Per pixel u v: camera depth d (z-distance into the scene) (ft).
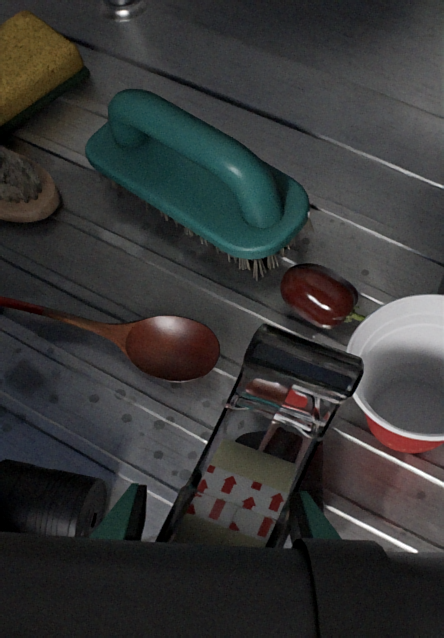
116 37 2.118
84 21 2.153
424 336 1.496
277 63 2.033
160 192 1.768
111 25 2.137
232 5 1.948
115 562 0.249
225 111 2.008
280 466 0.681
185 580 0.241
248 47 2.061
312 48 1.942
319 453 1.541
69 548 0.258
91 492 1.542
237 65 2.042
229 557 0.259
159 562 0.251
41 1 2.199
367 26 1.761
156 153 1.807
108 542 0.270
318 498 1.505
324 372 0.628
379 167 1.906
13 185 1.862
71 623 0.222
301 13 1.840
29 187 1.832
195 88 2.042
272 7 1.875
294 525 0.631
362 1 1.693
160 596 0.233
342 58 1.917
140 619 0.224
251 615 0.228
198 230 1.737
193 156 1.602
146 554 0.257
